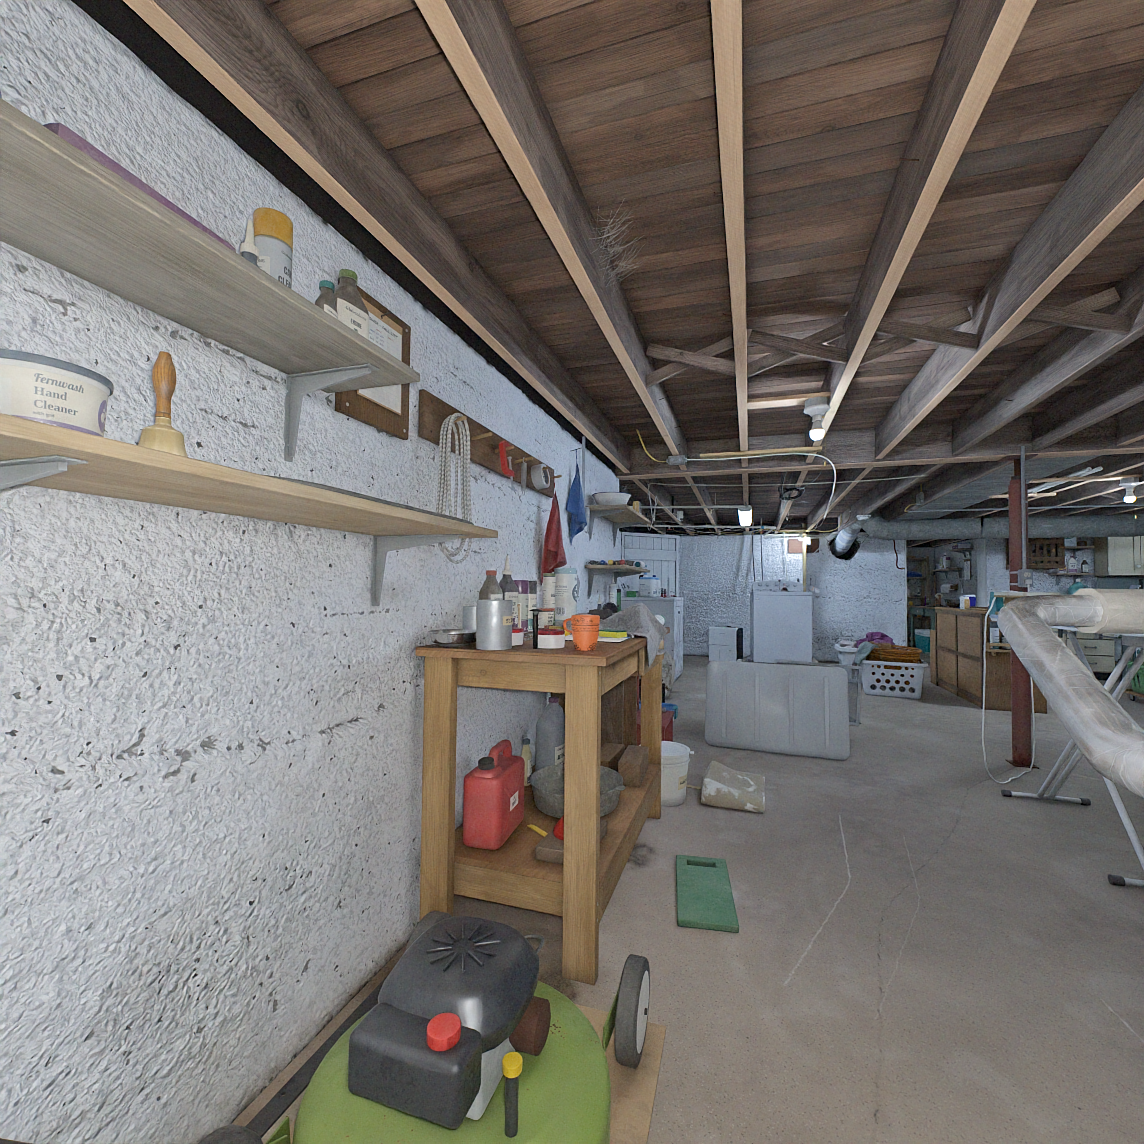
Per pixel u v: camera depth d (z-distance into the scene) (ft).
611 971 4.650
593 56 3.432
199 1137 3.119
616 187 4.550
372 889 4.544
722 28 2.633
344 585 4.233
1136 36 3.271
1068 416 9.156
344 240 4.244
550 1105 2.889
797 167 4.316
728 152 3.379
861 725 13.289
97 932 2.612
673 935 5.143
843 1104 3.467
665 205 4.759
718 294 6.178
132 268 2.456
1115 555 21.214
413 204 4.518
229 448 3.271
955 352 6.815
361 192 3.907
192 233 2.234
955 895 5.875
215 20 2.841
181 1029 3.009
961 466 13.783
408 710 5.005
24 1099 2.354
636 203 4.738
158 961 2.889
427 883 4.985
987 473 12.355
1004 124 3.899
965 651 16.545
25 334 2.349
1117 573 21.156
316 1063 3.703
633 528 25.996
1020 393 8.027
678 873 6.112
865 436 11.225
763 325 6.890
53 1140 2.454
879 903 5.708
